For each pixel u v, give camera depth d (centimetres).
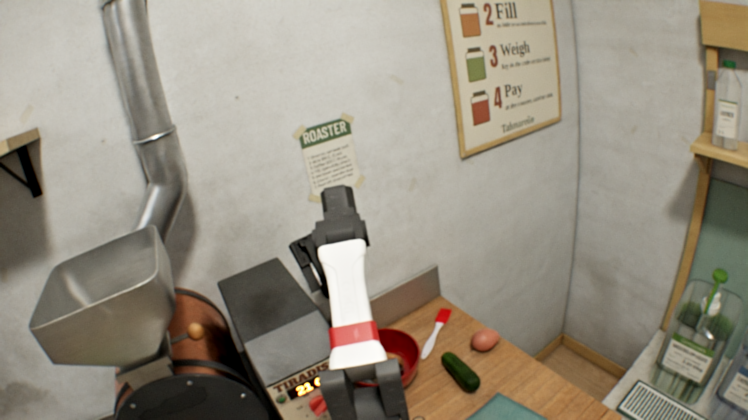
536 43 114.7
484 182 120.0
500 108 113.5
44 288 39.9
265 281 71.1
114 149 64.9
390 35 88.9
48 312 38.5
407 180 104.0
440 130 105.0
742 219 87.1
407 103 97.1
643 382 105.4
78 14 52.7
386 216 103.8
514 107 116.8
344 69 85.7
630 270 139.9
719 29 71.6
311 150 87.4
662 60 99.2
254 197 83.7
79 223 64.3
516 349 95.0
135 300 37.2
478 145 112.8
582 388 160.0
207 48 69.0
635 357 146.6
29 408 62.8
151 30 62.0
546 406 76.3
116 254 51.5
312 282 70.9
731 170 88.7
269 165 83.5
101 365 39.7
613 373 159.9
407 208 106.8
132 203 69.7
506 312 149.6
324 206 64.8
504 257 137.1
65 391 68.5
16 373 60.1
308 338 58.2
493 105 111.6
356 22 83.6
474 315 138.1
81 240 65.3
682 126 101.4
